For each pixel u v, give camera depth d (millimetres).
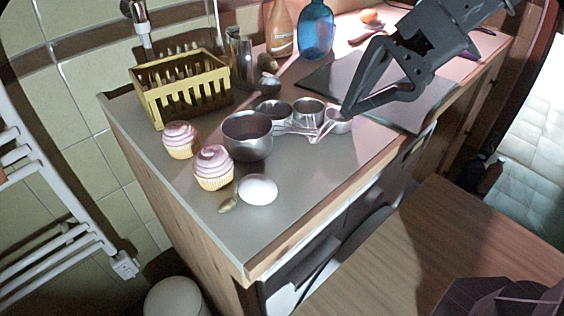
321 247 495
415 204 487
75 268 836
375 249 424
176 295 885
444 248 423
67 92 585
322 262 480
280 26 697
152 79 721
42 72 526
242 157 448
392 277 391
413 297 369
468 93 981
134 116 560
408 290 377
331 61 737
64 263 683
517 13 1305
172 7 655
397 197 848
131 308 1125
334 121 494
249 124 502
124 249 950
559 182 1649
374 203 550
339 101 591
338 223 517
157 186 546
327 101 598
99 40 579
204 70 637
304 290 661
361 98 268
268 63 668
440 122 1123
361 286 383
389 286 382
